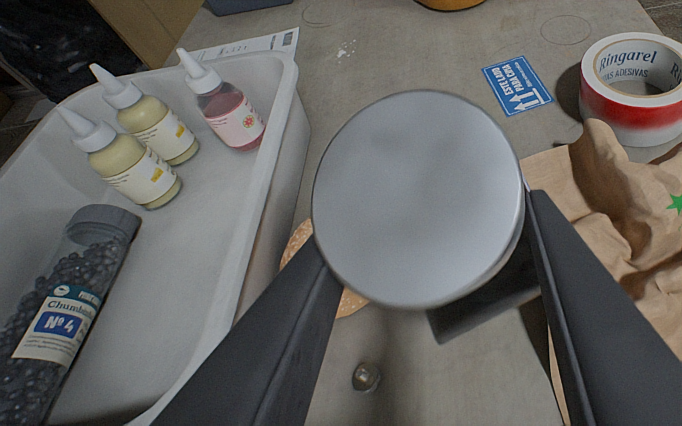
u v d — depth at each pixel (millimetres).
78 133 311
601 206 319
